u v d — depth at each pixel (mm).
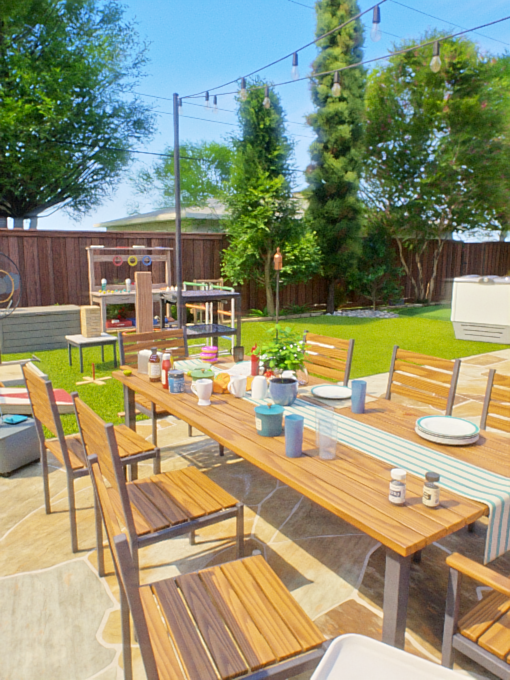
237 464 3589
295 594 2234
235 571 1695
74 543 2517
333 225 11372
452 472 1767
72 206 15397
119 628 2026
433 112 11400
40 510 2940
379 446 1999
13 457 3345
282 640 1394
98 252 9302
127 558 1079
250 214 10303
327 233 11188
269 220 10026
